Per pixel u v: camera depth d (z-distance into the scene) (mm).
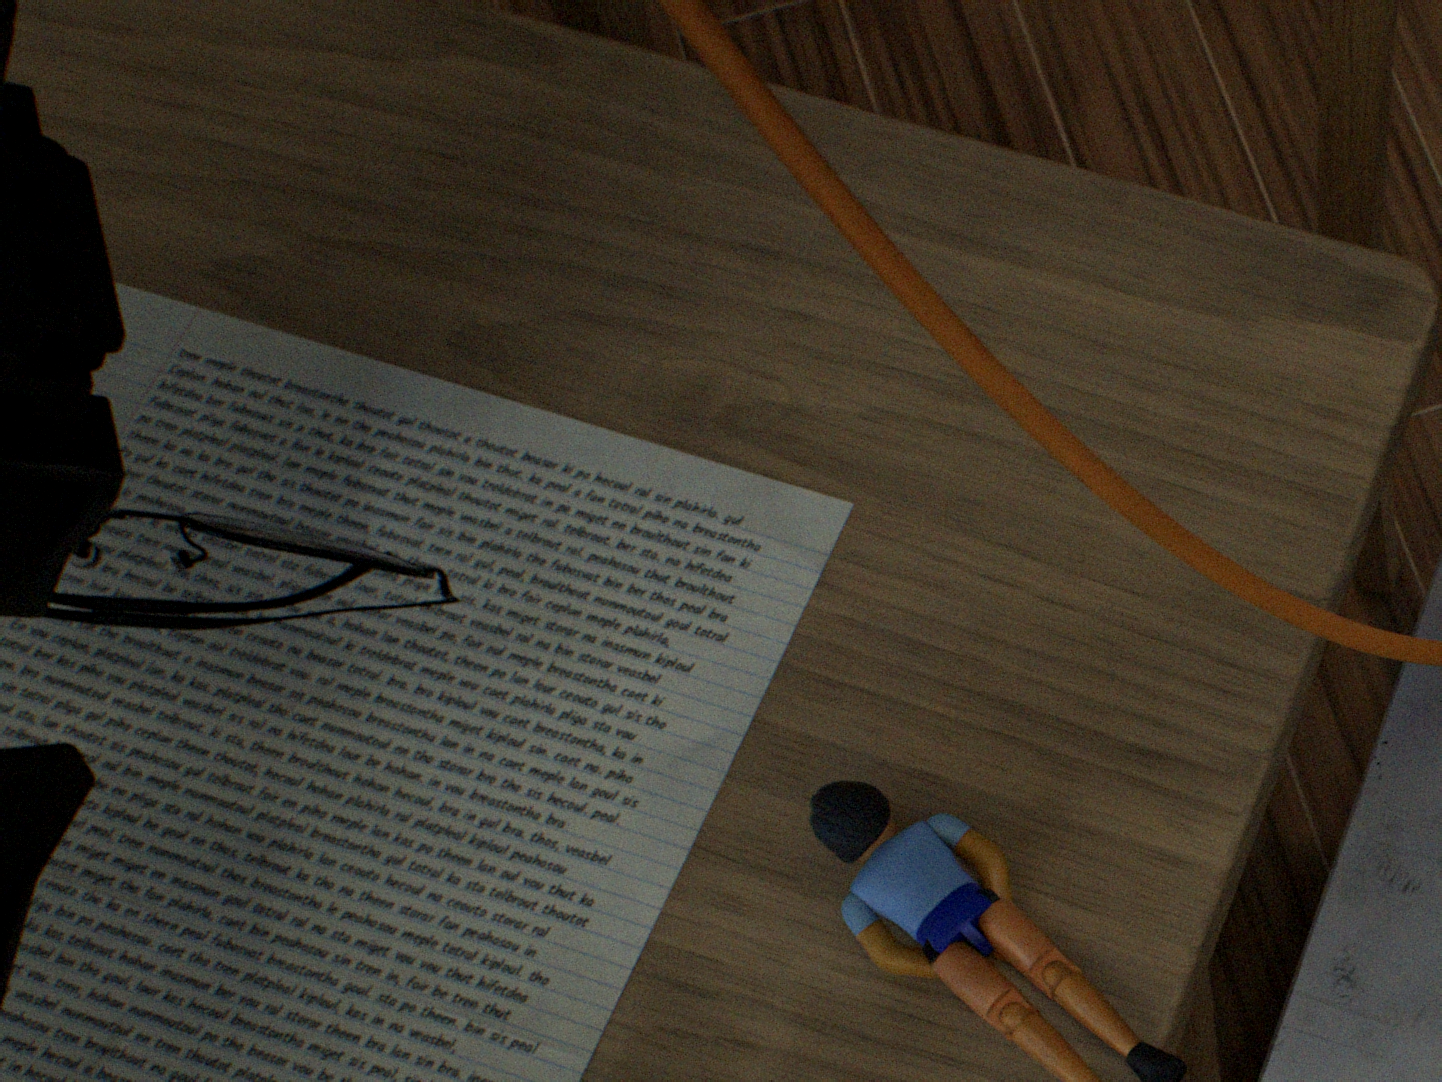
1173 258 644
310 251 650
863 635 598
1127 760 583
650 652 597
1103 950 562
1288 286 640
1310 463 617
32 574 383
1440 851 581
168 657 599
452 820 579
